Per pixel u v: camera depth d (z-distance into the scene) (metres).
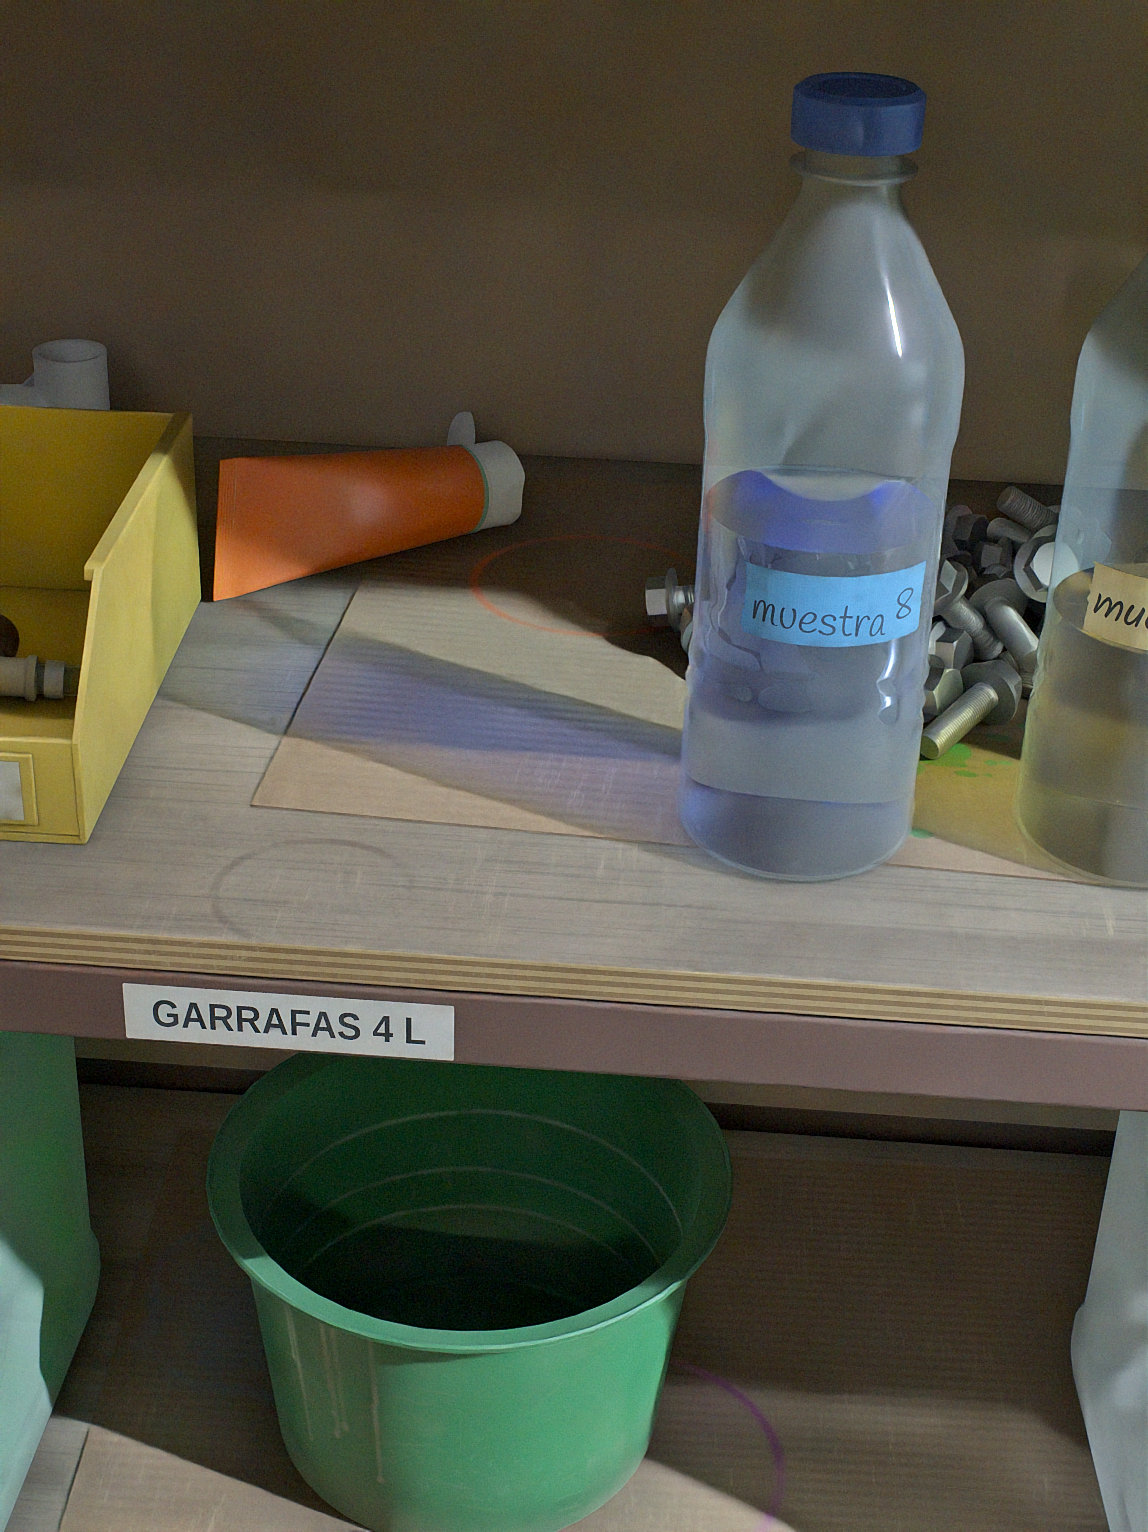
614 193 1.082
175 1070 1.351
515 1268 1.194
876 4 1.032
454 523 1.011
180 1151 1.285
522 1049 0.760
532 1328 0.962
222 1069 1.349
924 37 1.037
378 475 0.981
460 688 0.905
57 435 0.932
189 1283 1.192
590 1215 1.162
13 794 0.783
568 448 1.145
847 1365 1.155
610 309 1.109
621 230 1.090
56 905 0.761
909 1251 1.231
